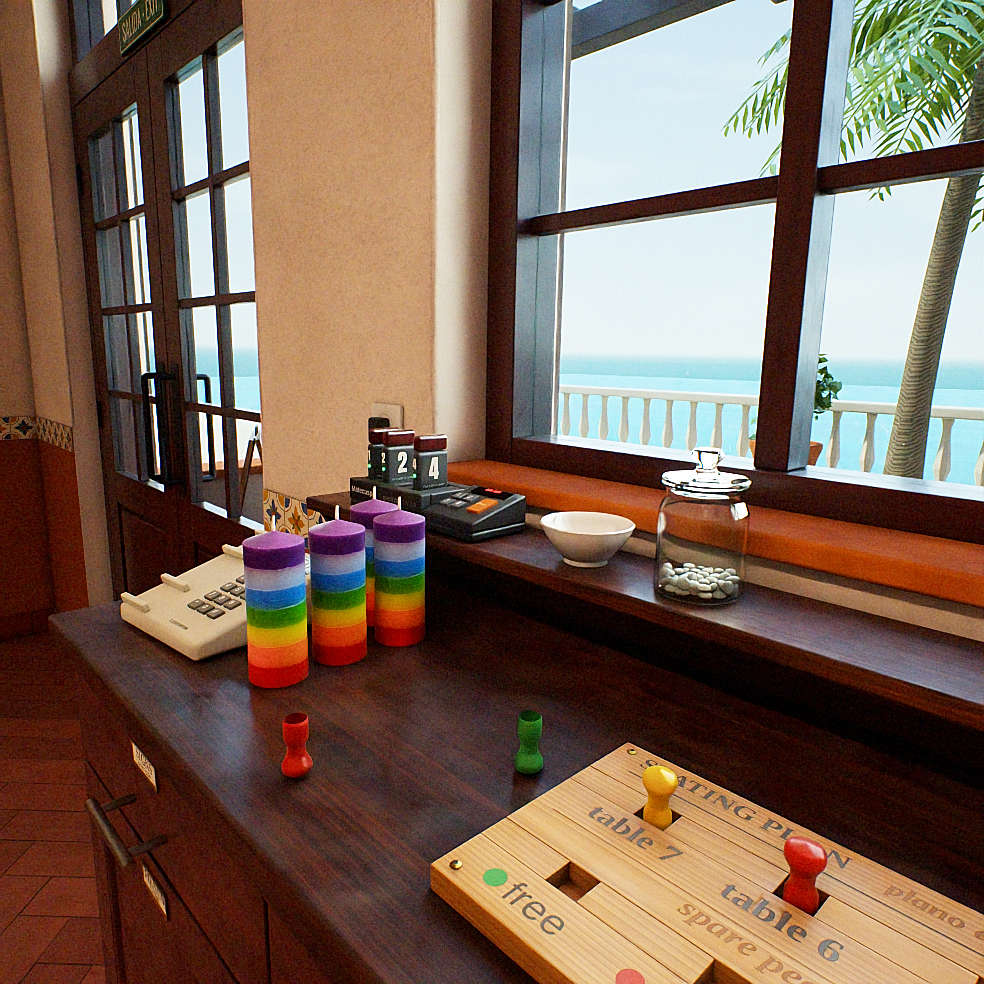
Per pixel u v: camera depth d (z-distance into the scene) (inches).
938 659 21.47
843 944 15.10
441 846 18.90
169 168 77.41
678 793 20.23
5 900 65.93
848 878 17.03
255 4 53.18
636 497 34.86
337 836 19.22
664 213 36.80
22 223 113.65
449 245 42.44
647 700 27.17
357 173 46.32
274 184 54.27
